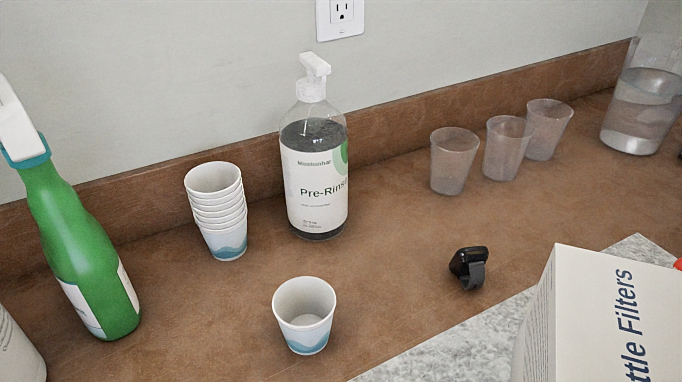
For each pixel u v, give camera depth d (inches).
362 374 17.69
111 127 20.46
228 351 18.56
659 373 11.14
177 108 21.44
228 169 21.33
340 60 24.25
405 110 27.76
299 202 21.94
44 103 18.63
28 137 13.57
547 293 14.18
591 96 36.29
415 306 20.25
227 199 19.97
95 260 16.55
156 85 20.38
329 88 24.91
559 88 34.08
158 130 21.59
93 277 16.63
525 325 16.71
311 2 21.67
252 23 20.88
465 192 26.68
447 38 26.93
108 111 20.01
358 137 27.16
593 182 27.35
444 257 22.59
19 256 21.17
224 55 21.09
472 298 20.58
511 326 19.36
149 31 19.00
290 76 23.35
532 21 29.56
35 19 16.92
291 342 17.83
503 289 20.97
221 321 19.71
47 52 17.69
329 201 21.89
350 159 27.85
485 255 20.15
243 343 18.84
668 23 33.57
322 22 22.29
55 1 16.91
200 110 22.04
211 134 23.04
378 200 26.16
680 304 12.76
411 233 23.97
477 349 18.51
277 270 22.00
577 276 13.60
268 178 25.63
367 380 17.50
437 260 22.43
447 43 27.15
